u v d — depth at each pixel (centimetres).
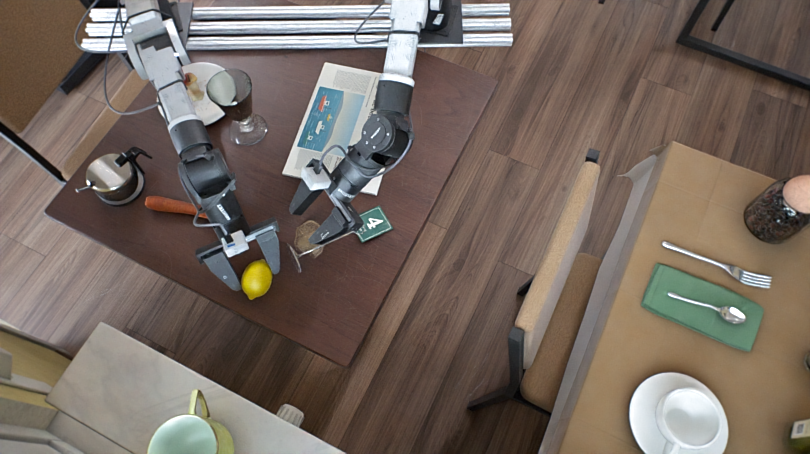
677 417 98.4
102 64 227.8
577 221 105.0
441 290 188.7
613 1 236.0
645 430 98.2
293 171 120.3
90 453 83.8
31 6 136.7
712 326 105.1
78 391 87.3
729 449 97.9
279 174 120.9
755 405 100.7
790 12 232.1
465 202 201.2
